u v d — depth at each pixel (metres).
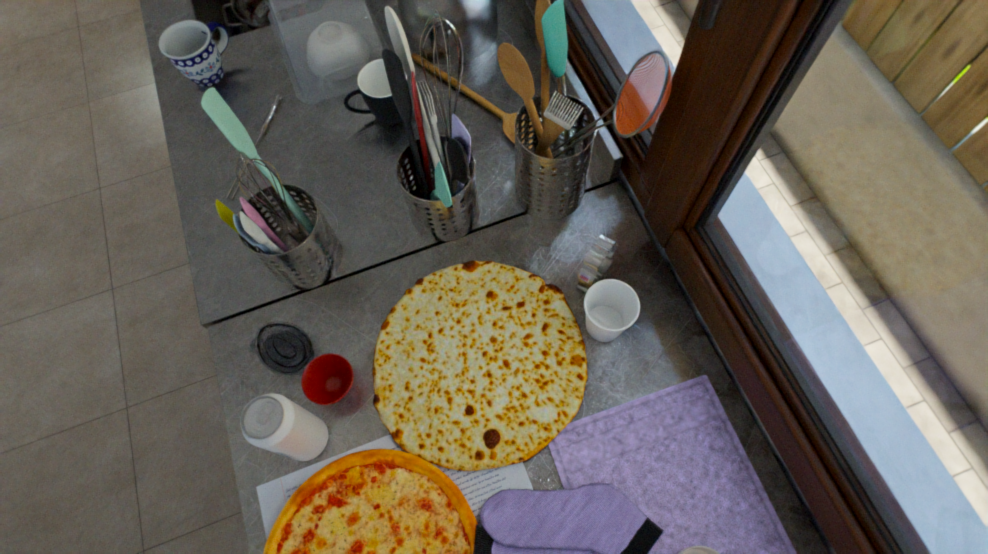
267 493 0.854
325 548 0.811
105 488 1.735
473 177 0.910
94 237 2.079
